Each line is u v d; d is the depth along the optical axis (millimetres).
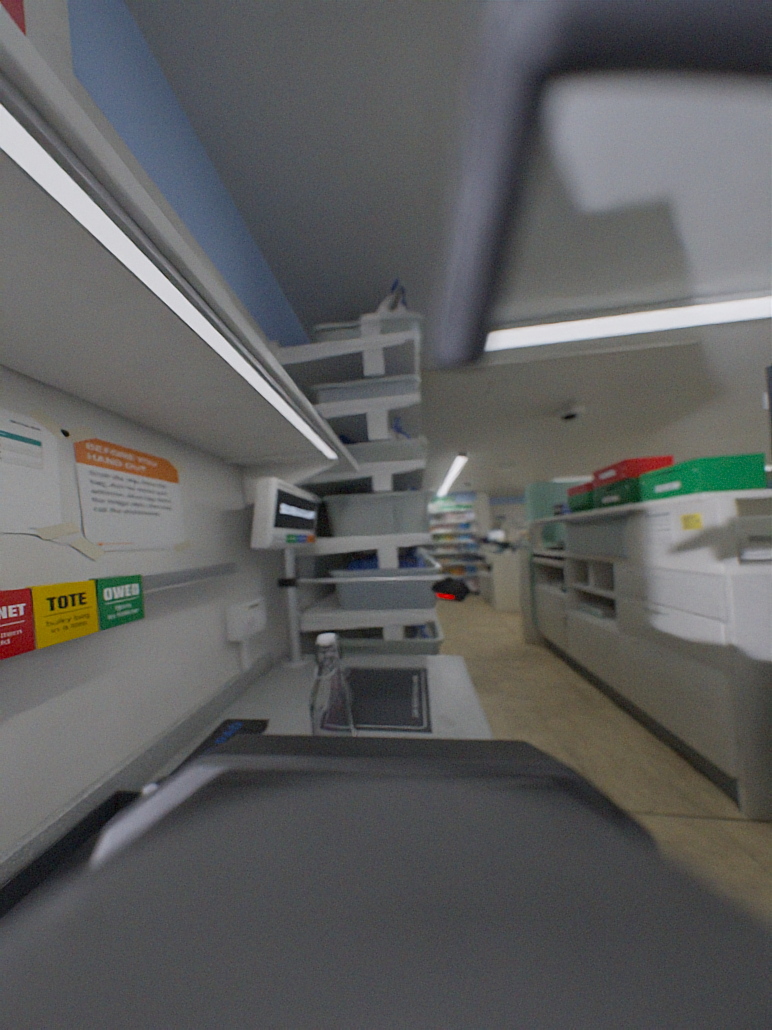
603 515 1447
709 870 796
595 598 1927
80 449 313
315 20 431
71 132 117
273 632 692
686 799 1007
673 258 835
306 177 615
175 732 390
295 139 557
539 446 2569
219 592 516
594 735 1343
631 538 1310
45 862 246
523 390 1561
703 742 1036
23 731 254
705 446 2796
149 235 156
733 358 1347
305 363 798
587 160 607
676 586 1099
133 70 416
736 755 942
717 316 1003
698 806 980
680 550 1071
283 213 680
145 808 62
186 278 182
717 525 934
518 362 1286
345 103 514
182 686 423
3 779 240
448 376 1395
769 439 2655
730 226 753
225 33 439
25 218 146
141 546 374
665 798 1014
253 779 61
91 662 310
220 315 212
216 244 581
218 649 503
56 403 296
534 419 1961
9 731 246
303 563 845
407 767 67
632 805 993
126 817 61
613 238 771
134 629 359
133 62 417
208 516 502
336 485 901
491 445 2483
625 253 814
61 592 253
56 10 287
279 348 775
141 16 422
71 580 297
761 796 926
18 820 247
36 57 105
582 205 690
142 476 383
